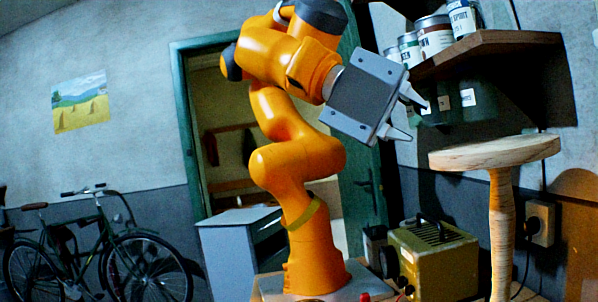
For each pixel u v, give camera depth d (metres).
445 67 0.652
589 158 0.436
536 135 0.450
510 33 0.449
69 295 2.153
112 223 2.526
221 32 2.526
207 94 5.507
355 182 1.661
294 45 0.551
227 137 5.526
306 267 0.887
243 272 2.077
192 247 2.545
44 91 2.491
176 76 2.506
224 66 0.984
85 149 2.511
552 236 0.547
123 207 2.527
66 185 2.511
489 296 0.675
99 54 2.502
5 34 2.464
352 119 0.511
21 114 2.487
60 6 2.450
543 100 0.559
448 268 0.675
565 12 0.424
